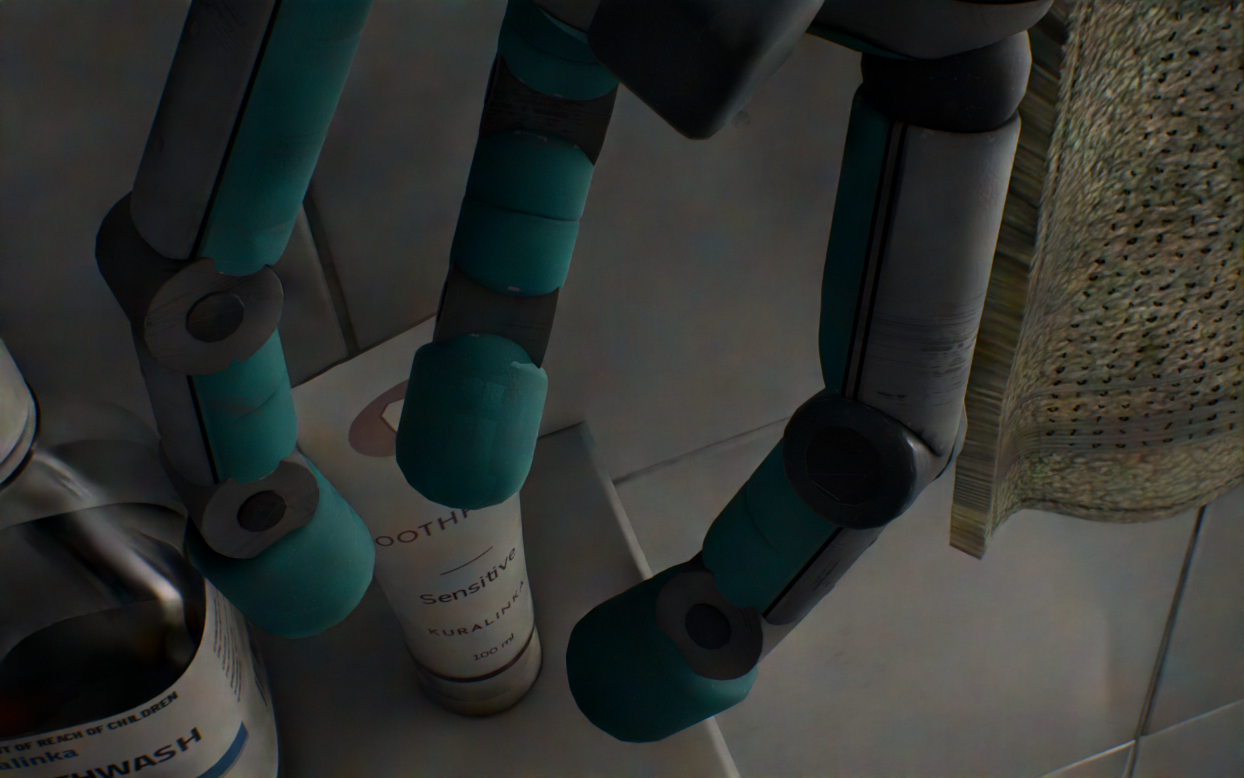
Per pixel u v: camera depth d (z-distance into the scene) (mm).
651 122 611
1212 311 605
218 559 380
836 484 355
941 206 331
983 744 1053
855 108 335
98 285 584
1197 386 635
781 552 366
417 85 567
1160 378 627
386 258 617
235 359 349
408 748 654
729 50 235
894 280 337
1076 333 604
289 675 669
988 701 1014
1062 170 527
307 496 375
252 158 329
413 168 592
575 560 682
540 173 423
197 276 337
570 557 682
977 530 668
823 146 646
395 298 632
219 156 328
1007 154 333
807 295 704
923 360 343
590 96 420
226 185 330
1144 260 579
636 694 388
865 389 346
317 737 658
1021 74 327
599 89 419
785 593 370
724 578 373
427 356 432
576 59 413
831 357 348
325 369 525
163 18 520
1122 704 1074
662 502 773
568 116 422
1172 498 679
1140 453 658
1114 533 920
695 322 694
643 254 657
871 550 856
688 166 632
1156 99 524
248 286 342
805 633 893
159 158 333
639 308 678
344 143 575
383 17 545
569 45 411
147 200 336
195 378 350
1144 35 503
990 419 602
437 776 649
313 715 661
